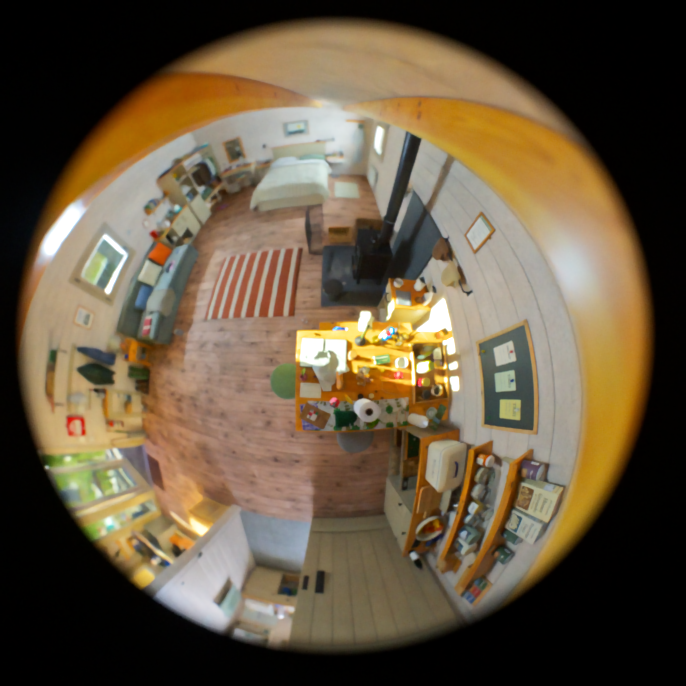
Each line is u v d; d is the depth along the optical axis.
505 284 0.604
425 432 1.094
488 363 0.756
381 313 2.066
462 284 0.997
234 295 2.247
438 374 1.198
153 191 1.272
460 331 1.059
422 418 0.946
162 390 1.795
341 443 1.290
